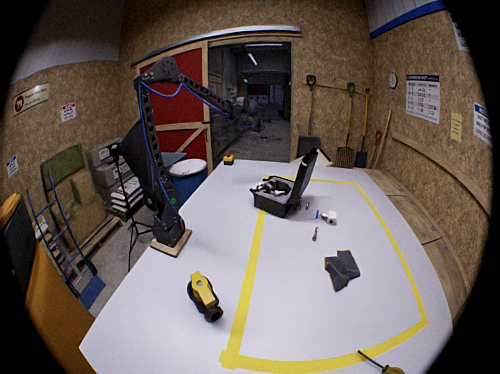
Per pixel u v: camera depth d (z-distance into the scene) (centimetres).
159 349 22.6
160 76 38.6
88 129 192.5
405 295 24.4
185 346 25.3
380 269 38.1
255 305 37.1
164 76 39.7
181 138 255.8
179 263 49.0
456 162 33.9
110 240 158.8
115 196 192.6
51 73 71.6
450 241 32.2
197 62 206.6
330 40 161.7
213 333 29.6
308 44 172.5
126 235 173.6
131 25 195.3
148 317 29.7
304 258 50.4
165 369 18.2
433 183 65.2
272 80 1159.5
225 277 45.5
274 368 21.2
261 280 44.4
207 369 20.8
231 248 56.4
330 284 39.6
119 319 25.5
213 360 23.1
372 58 150.9
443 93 38.7
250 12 170.1
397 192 103.6
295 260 50.2
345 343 22.1
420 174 85.2
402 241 44.6
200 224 67.8
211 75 735.8
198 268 48.0
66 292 31.9
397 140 124.9
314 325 29.5
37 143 74.5
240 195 88.9
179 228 57.3
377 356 13.9
